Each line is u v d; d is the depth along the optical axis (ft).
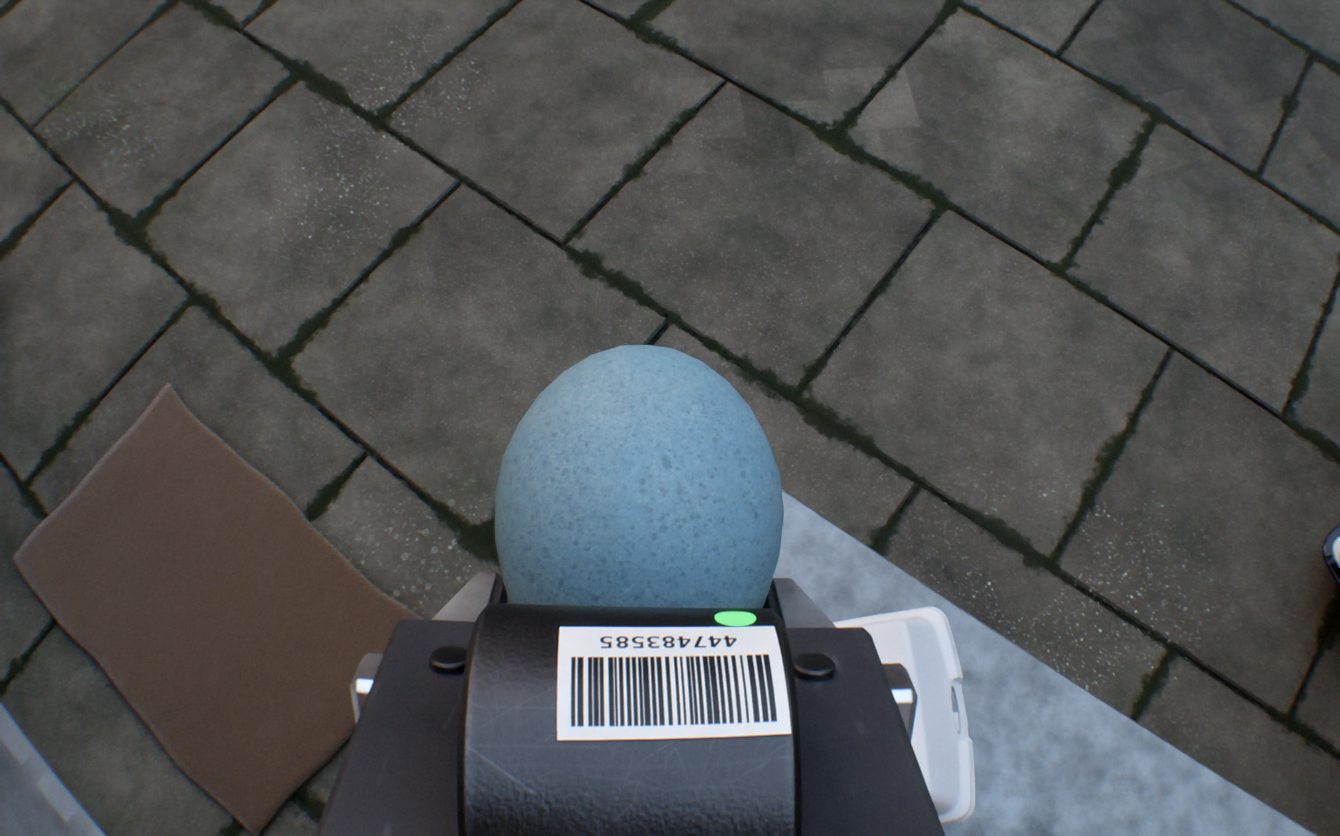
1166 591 4.835
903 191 5.885
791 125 6.079
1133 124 6.226
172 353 5.225
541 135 5.982
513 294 5.476
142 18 6.444
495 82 6.168
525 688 0.370
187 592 4.597
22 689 4.286
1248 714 4.536
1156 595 4.825
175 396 5.069
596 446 0.642
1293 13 6.884
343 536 4.812
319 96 6.097
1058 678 2.055
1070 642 4.709
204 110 6.037
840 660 0.508
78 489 4.785
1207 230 5.872
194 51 6.283
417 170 5.838
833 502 5.010
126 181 5.764
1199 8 6.806
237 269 5.489
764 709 0.372
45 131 5.954
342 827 0.359
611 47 6.327
